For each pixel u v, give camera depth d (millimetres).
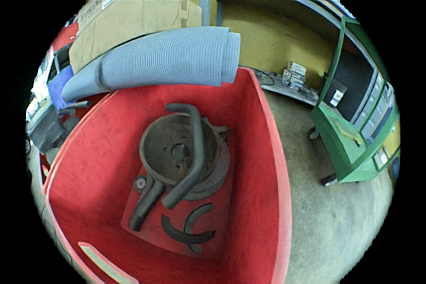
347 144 321
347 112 553
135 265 82
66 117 223
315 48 616
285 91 623
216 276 122
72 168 116
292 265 181
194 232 291
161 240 258
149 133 317
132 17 103
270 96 931
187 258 209
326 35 364
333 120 435
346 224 205
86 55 148
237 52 135
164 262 142
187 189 221
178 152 371
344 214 251
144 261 111
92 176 179
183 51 132
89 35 93
